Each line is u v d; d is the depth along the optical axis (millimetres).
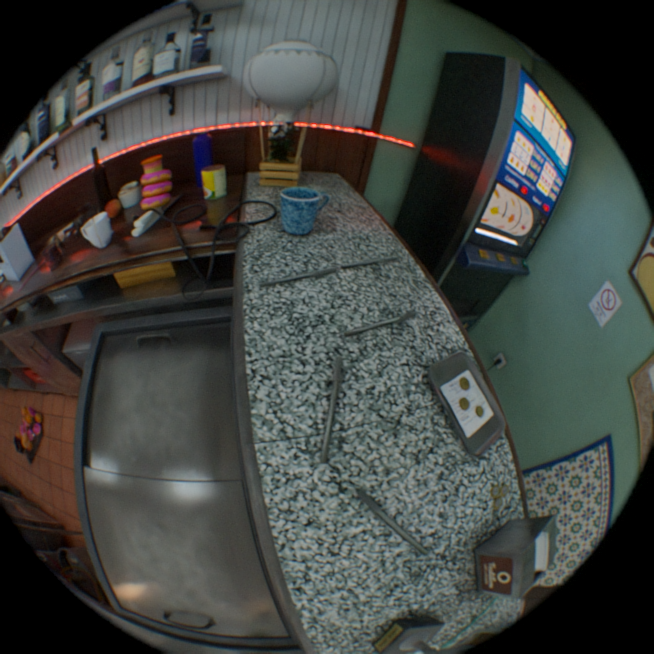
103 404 422
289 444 254
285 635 137
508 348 1131
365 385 311
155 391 482
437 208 800
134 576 156
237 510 347
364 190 968
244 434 253
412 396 307
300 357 326
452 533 182
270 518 196
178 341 575
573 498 355
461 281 929
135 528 253
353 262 470
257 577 253
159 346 556
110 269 428
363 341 354
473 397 308
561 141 256
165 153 595
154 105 400
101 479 295
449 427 281
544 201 550
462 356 353
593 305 487
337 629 89
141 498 307
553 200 535
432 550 169
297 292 399
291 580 146
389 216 1128
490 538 160
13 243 242
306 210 446
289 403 285
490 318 1275
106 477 304
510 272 818
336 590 138
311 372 314
